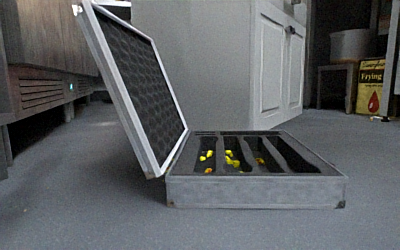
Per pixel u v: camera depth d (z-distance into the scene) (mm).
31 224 384
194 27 1012
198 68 1033
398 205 423
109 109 1975
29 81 738
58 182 545
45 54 742
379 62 1320
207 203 426
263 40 956
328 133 991
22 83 684
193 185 421
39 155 751
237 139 694
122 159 702
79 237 350
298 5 1301
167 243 335
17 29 569
